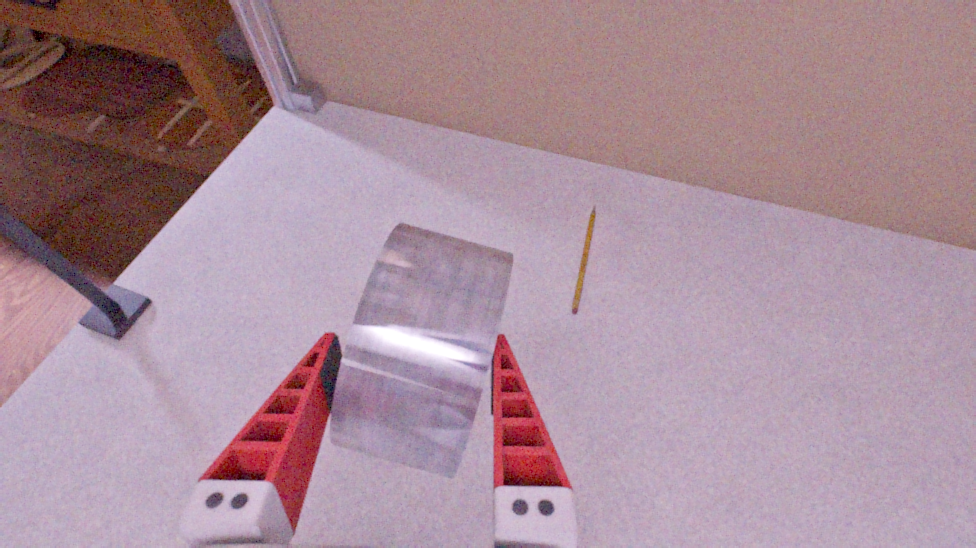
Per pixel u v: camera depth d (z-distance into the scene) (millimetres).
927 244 655
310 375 181
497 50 673
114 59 1896
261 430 167
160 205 1752
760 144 641
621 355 589
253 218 730
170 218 1717
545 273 656
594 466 523
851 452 519
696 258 658
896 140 576
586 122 711
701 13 547
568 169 756
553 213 710
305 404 170
